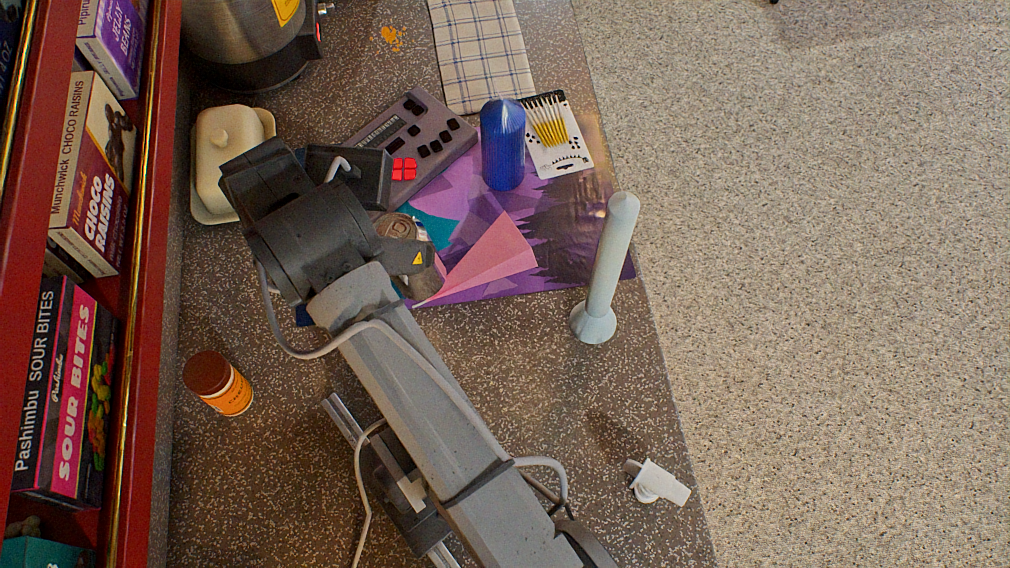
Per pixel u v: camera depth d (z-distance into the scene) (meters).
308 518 0.831
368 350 0.447
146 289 0.597
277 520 0.830
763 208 2.078
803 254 2.012
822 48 2.343
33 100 0.467
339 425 0.857
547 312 0.943
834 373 1.861
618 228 0.697
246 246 0.986
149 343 0.589
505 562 0.431
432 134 1.036
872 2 2.431
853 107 2.237
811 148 2.170
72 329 0.529
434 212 1.008
